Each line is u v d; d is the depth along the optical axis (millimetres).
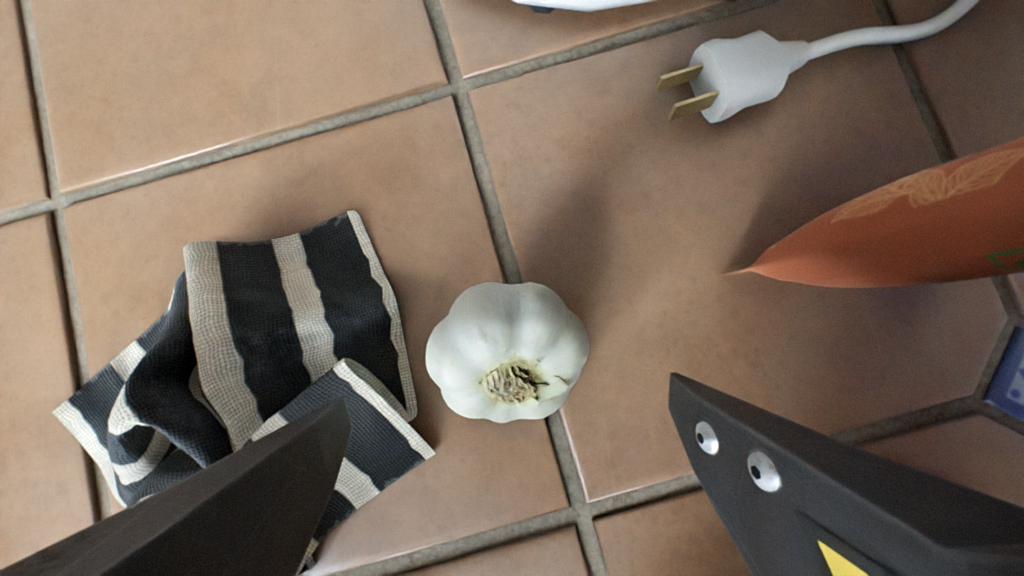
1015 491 134
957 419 138
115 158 159
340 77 159
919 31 147
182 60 163
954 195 73
